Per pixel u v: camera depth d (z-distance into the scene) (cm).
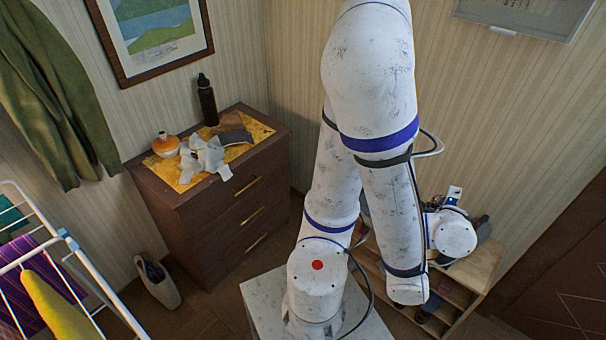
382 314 174.0
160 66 132.6
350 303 102.7
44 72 93.9
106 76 120.0
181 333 165.8
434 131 134.6
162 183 132.9
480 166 129.4
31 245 100.5
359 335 95.8
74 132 104.9
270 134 157.7
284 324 96.9
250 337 164.7
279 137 156.4
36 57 87.7
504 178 125.4
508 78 106.3
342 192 77.0
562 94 98.9
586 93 95.0
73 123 107.2
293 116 190.8
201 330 167.0
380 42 39.8
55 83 93.2
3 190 111.4
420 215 57.8
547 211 121.2
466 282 128.2
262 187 167.6
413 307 172.3
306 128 188.8
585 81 93.7
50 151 104.3
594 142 100.1
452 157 135.6
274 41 168.2
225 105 173.4
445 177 143.2
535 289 146.7
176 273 190.1
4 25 80.6
